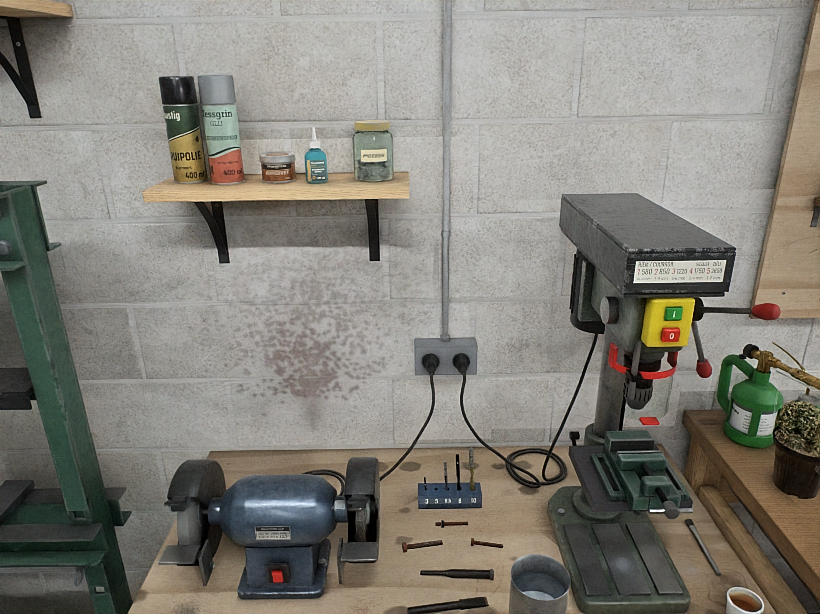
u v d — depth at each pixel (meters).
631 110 1.251
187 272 1.377
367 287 1.394
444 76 1.210
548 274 1.383
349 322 1.425
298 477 1.119
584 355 1.461
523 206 1.325
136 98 1.238
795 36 1.202
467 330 1.434
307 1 1.175
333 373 1.472
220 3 1.175
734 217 1.337
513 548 1.220
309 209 1.325
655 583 1.089
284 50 1.207
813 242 1.316
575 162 1.291
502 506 1.337
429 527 1.279
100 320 1.420
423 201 1.320
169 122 1.151
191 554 1.037
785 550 1.107
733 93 1.240
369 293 1.399
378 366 1.468
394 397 1.499
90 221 1.334
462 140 1.273
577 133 1.269
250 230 1.342
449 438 1.544
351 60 1.214
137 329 1.429
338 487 1.405
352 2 1.176
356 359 1.461
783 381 1.489
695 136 1.272
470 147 1.279
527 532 1.262
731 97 1.243
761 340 1.448
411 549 1.222
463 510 1.327
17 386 1.110
